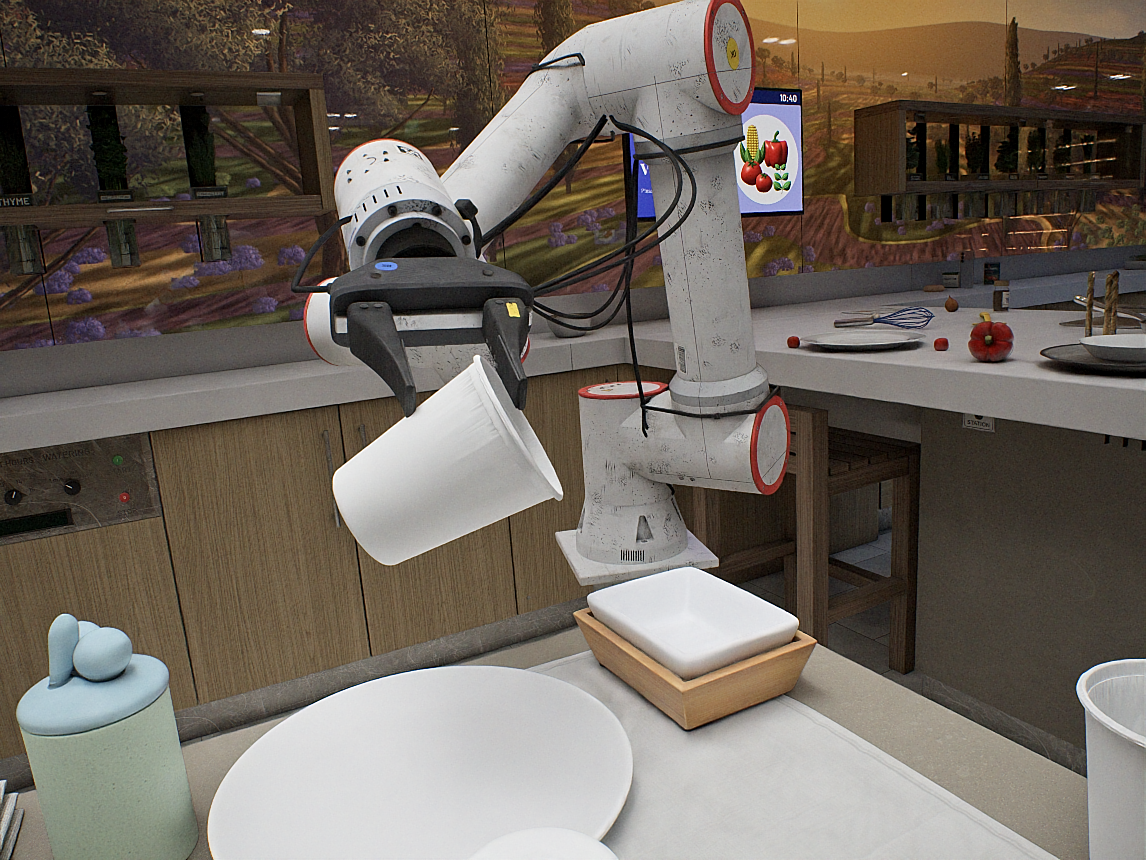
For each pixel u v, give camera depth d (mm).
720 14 772
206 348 2303
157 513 1938
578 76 838
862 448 2079
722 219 850
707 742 447
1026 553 1718
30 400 1984
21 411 1801
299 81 2100
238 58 2231
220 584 2033
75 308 2135
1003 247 3938
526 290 458
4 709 1838
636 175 889
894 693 482
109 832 351
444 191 543
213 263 2281
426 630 2324
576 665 543
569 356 2397
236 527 2031
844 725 454
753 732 453
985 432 1761
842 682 499
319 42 2325
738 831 375
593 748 429
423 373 2191
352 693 491
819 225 3341
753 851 362
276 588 2102
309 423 2080
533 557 2457
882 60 3376
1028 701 1765
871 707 469
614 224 2880
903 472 2069
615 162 2845
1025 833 359
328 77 2352
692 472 960
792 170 2883
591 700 464
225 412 1966
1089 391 1276
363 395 2122
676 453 959
